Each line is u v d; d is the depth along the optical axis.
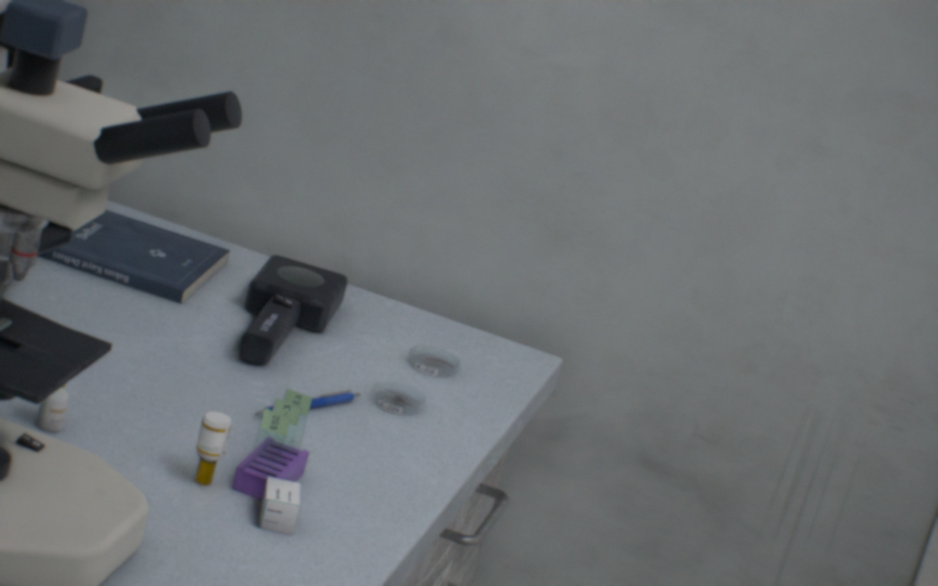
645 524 2.749
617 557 2.770
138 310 2.523
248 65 2.727
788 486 2.686
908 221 2.562
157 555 2.059
